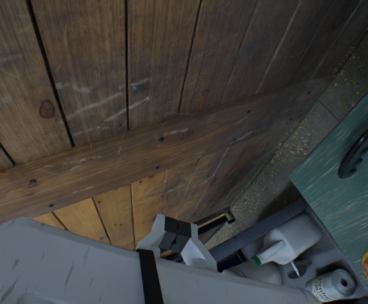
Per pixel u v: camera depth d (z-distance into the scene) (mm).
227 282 133
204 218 1869
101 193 742
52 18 313
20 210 608
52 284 99
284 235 886
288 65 689
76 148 554
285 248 868
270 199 1453
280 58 642
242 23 481
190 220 1719
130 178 751
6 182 499
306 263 941
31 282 96
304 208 891
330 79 867
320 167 427
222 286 130
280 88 781
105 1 329
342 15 609
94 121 516
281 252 873
